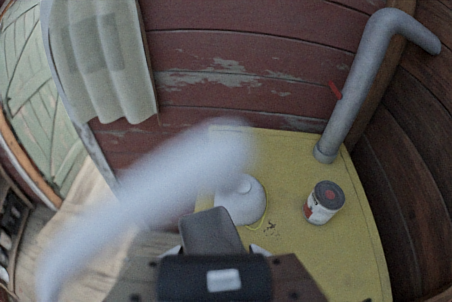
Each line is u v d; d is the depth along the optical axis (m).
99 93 0.515
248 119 0.671
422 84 0.357
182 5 0.402
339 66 0.507
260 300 0.093
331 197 0.383
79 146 1.692
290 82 0.561
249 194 0.398
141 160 0.844
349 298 0.308
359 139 0.661
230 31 0.460
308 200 0.415
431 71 0.306
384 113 0.519
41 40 0.884
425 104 0.348
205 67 0.536
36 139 1.103
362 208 0.455
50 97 1.204
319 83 0.556
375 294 0.306
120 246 1.328
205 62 0.524
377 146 0.555
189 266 0.103
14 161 0.878
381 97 0.525
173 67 0.534
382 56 0.311
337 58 0.489
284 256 0.142
